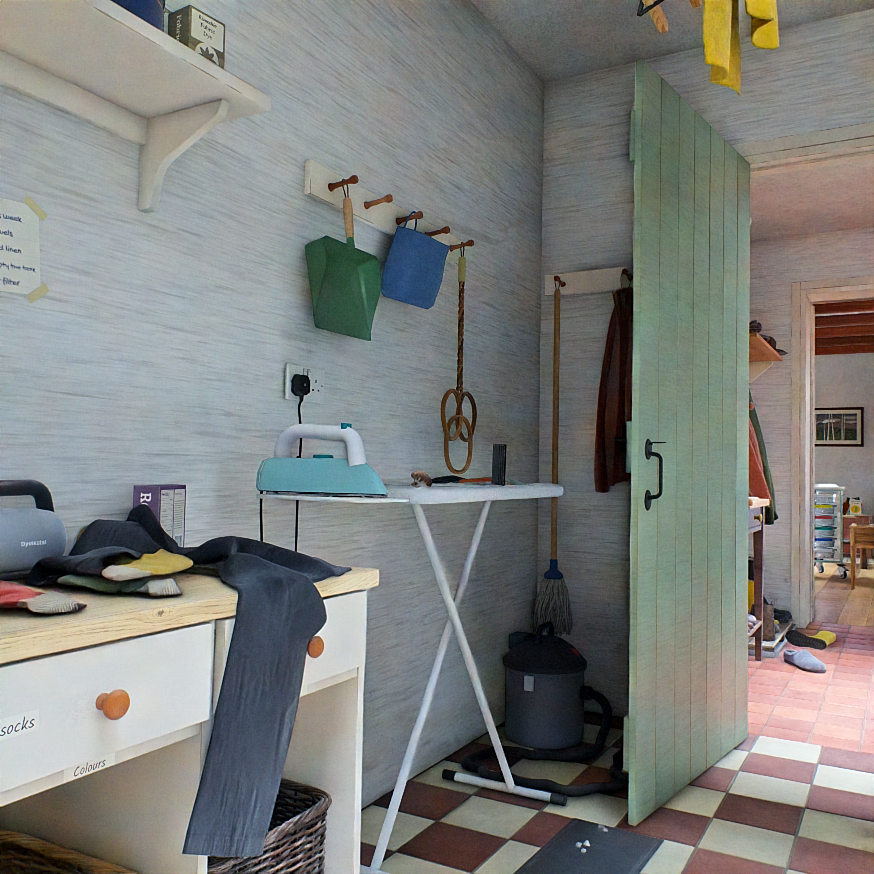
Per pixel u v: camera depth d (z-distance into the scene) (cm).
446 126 268.5
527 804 230.9
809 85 292.7
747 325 294.2
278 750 122.2
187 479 171.0
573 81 335.8
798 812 229.4
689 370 249.2
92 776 123.4
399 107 243.4
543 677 276.3
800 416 511.4
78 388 148.5
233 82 145.9
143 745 105.0
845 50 287.7
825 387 1017.1
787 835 214.7
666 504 234.0
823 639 448.2
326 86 212.7
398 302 242.9
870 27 284.2
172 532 153.4
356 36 224.3
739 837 212.8
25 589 104.6
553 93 339.8
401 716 243.6
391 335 239.5
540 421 336.3
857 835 215.6
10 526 123.9
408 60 247.9
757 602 415.3
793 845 209.6
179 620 107.3
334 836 146.8
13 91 138.0
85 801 123.8
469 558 228.0
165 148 156.4
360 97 225.9
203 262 175.1
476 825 216.7
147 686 103.3
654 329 228.3
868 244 498.8
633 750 216.6
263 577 123.1
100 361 152.6
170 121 156.1
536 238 334.7
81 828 124.0
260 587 120.6
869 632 497.1
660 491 221.1
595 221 328.7
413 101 250.4
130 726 101.0
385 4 236.9
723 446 272.9
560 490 228.6
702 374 258.0
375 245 232.2
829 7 283.8
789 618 495.8
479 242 289.6
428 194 258.2
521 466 320.7
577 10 287.9
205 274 175.6
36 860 124.3
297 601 124.4
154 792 117.1
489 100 296.4
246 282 186.6
